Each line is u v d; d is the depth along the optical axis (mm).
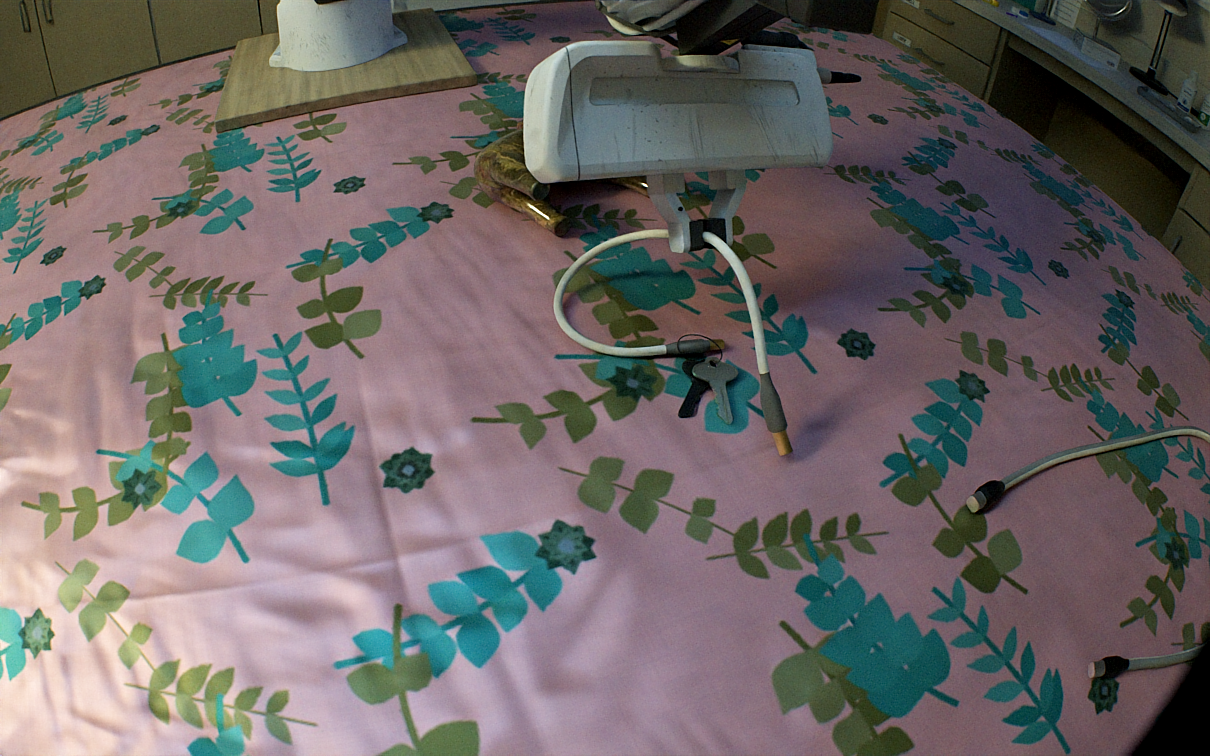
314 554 305
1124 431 365
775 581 303
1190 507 300
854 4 244
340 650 267
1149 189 1408
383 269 482
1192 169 957
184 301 446
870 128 720
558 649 276
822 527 327
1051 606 269
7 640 223
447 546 316
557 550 318
